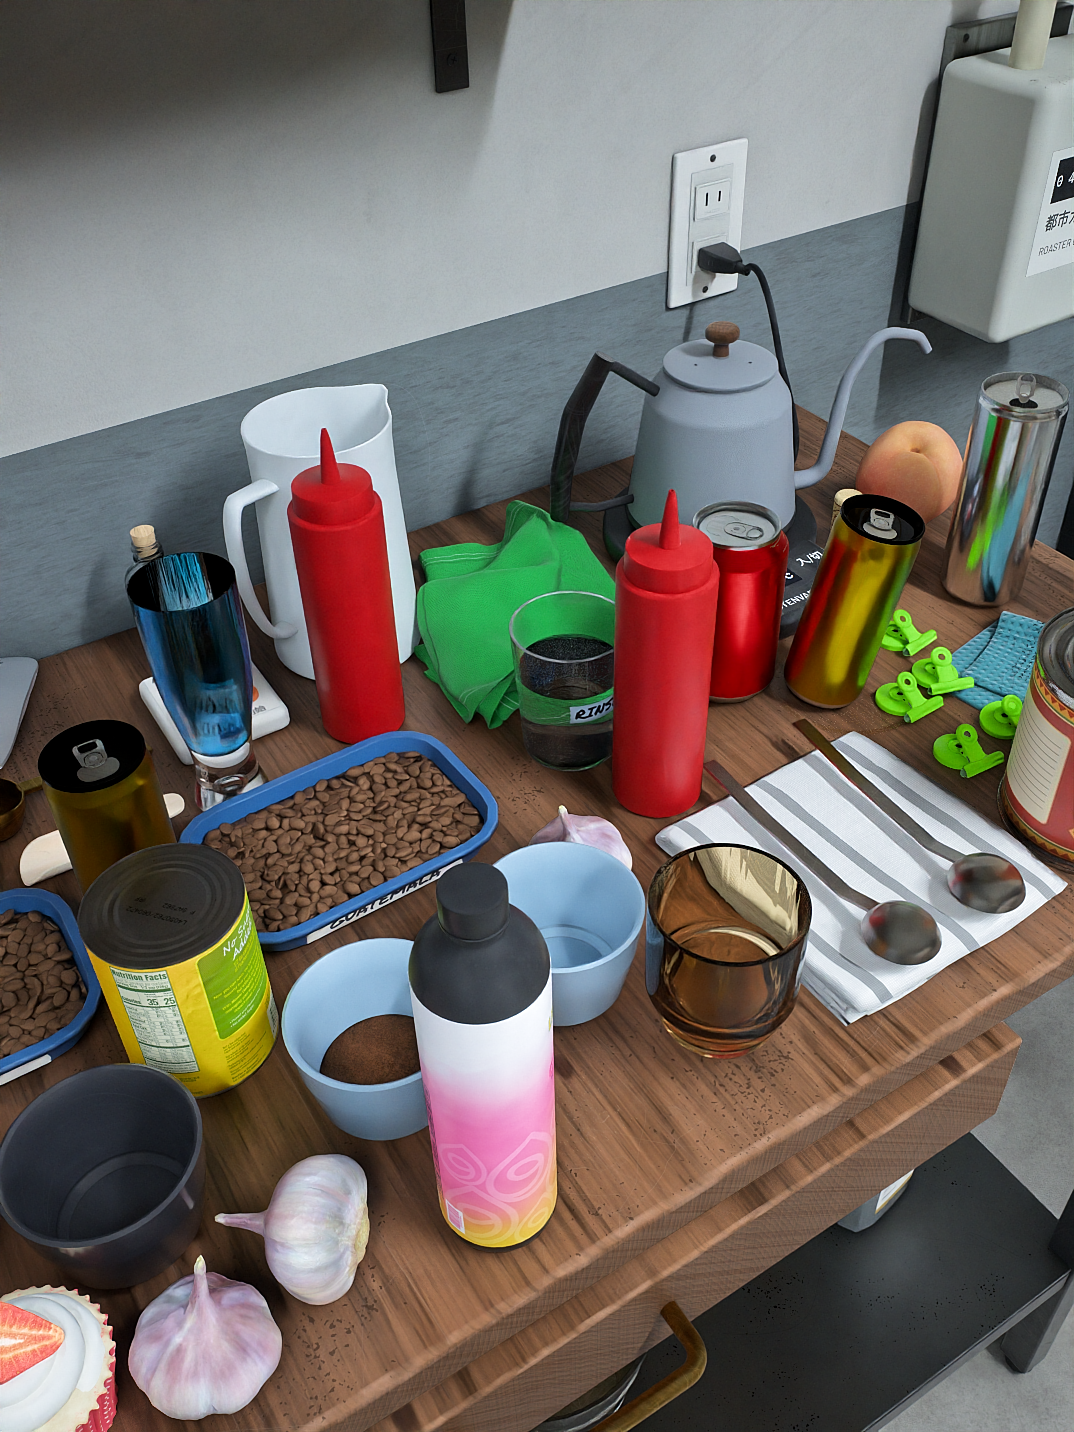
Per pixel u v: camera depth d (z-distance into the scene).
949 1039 0.652
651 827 0.761
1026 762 0.714
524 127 0.892
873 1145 0.689
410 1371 0.528
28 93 0.718
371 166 0.848
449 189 0.887
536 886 0.678
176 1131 0.581
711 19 0.925
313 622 0.771
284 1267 0.522
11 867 0.751
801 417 1.148
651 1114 0.614
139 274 0.805
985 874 0.678
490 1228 0.546
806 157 1.040
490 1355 0.603
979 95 1.024
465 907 0.440
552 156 0.916
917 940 0.649
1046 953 0.681
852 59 1.011
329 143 0.825
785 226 1.068
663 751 0.730
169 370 0.849
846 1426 1.120
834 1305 1.201
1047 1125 1.604
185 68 0.755
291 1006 0.593
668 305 1.042
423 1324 0.541
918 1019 0.652
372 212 0.866
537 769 0.803
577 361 1.027
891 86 1.047
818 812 0.757
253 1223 0.551
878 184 1.098
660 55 0.918
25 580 0.875
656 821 0.765
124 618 0.933
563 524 0.995
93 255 0.784
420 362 0.950
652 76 0.924
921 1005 0.658
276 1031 0.653
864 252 1.133
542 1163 0.532
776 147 1.018
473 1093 0.483
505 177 0.905
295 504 0.728
